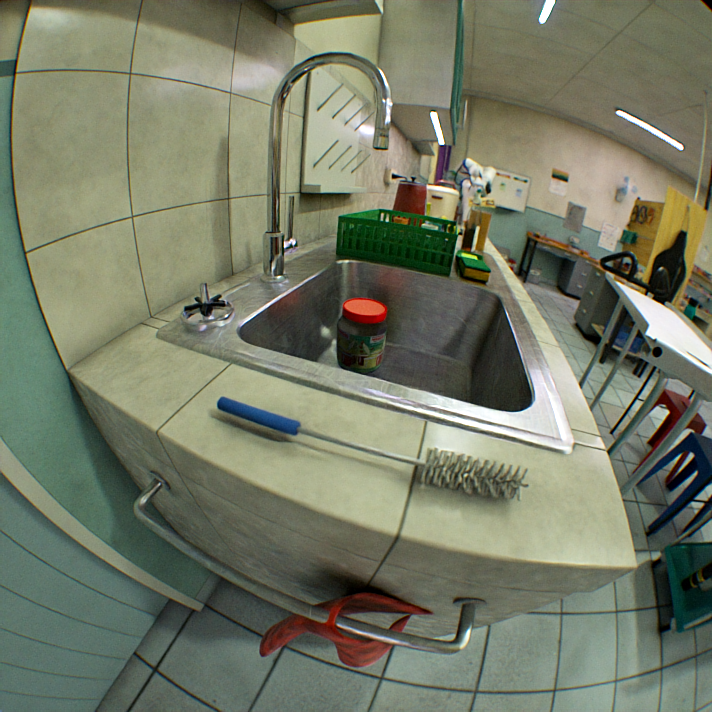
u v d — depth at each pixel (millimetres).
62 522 243
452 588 189
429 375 625
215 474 198
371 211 868
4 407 170
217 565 214
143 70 179
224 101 325
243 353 303
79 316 252
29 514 246
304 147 582
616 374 1978
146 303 352
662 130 1448
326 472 194
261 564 344
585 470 196
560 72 1578
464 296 603
